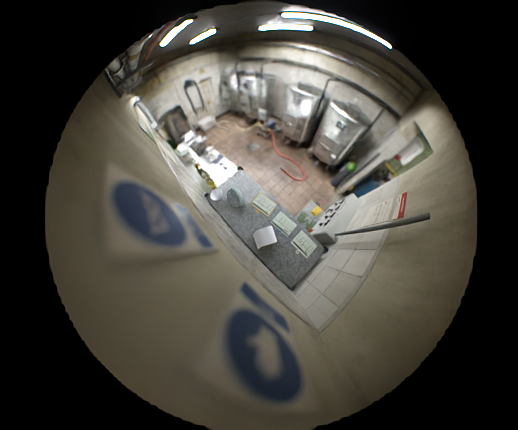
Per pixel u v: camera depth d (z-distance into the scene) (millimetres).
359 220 633
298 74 1460
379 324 131
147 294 52
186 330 54
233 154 2849
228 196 768
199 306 88
